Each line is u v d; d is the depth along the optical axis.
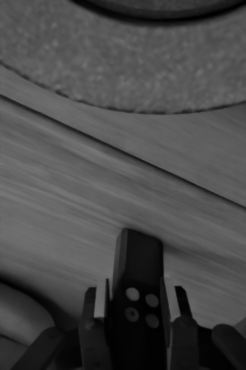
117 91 0.107
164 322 0.217
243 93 0.105
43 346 0.181
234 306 0.331
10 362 0.305
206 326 0.353
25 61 0.103
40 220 0.279
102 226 0.279
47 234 0.288
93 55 0.101
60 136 0.232
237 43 0.097
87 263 0.307
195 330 0.188
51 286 0.329
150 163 0.242
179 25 0.096
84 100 0.109
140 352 0.210
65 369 0.190
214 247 0.286
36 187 0.259
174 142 0.230
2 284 0.317
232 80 0.103
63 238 0.290
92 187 0.256
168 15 0.095
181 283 0.315
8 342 0.310
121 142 0.232
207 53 0.099
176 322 0.194
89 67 0.103
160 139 0.229
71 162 0.244
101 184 0.254
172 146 0.232
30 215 0.276
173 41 0.098
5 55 0.103
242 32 0.095
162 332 0.225
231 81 0.103
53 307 0.349
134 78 0.104
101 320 0.201
